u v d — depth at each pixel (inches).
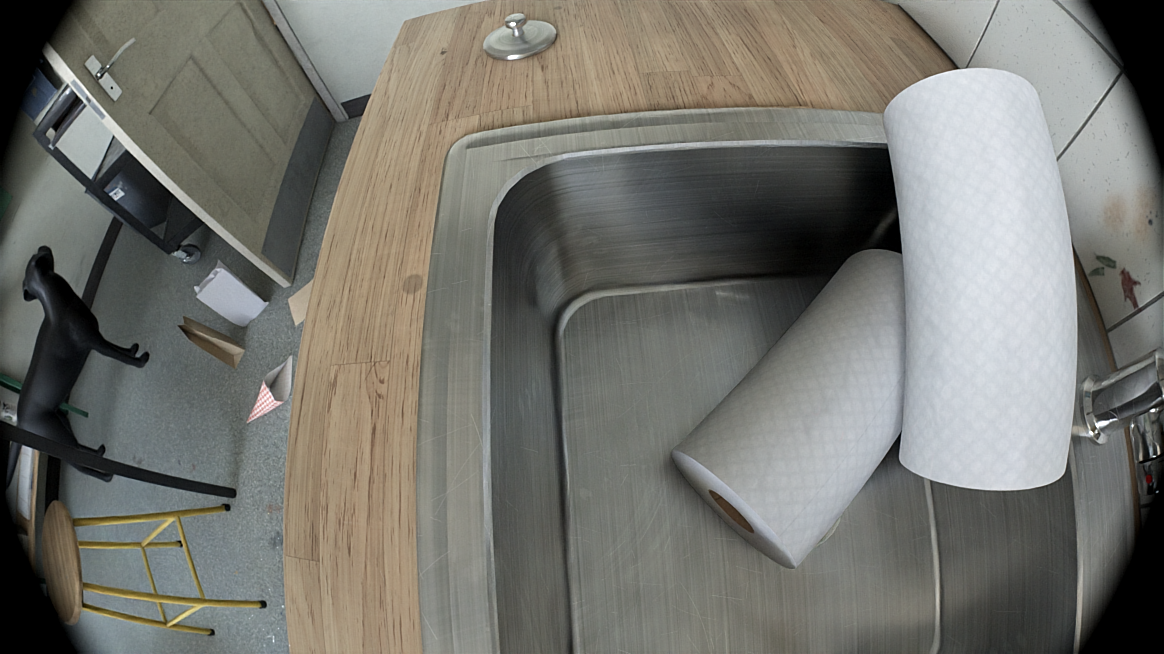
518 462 9.81
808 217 13.28
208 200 37.88
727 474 9.44
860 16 13.64
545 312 14.98
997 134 5.81
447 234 10.13
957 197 6.77
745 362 15.11
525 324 12.24
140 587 36.59
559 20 14.13
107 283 64.28
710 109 11.10
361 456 8.28
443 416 8.38
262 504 42.15
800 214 13.15
